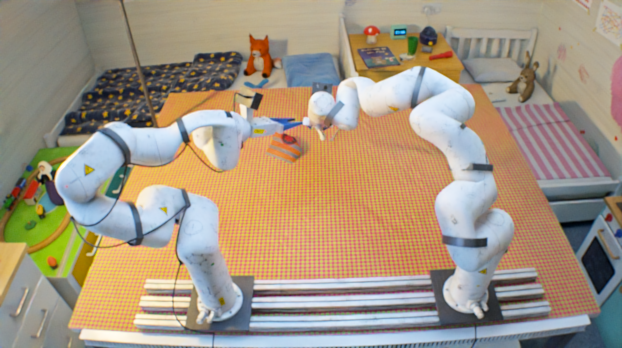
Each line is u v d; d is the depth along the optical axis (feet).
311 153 5.491
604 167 7.204
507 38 9.832
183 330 3.655
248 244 4.398
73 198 2.507
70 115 8.190
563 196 7.148
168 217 3.015
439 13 9.553
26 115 7.380
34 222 6.162
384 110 3.388
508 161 5.230
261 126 3.722
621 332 5.305
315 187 5.010
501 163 5.206
